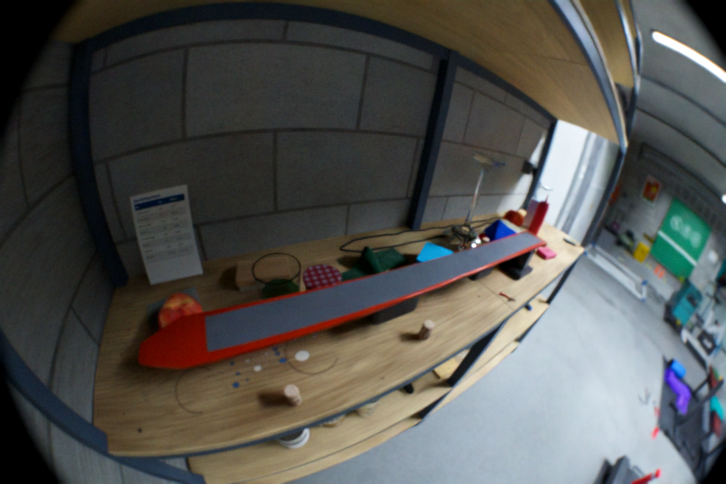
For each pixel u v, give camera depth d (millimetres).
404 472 801
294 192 559
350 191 643
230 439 221
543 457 805
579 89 393
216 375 296
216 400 263
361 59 445
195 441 197
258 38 313
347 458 756
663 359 1259
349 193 645
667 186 2832
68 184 179
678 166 2292
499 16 232
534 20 198
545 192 1462
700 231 2046
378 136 590
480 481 745
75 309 189
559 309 1929
